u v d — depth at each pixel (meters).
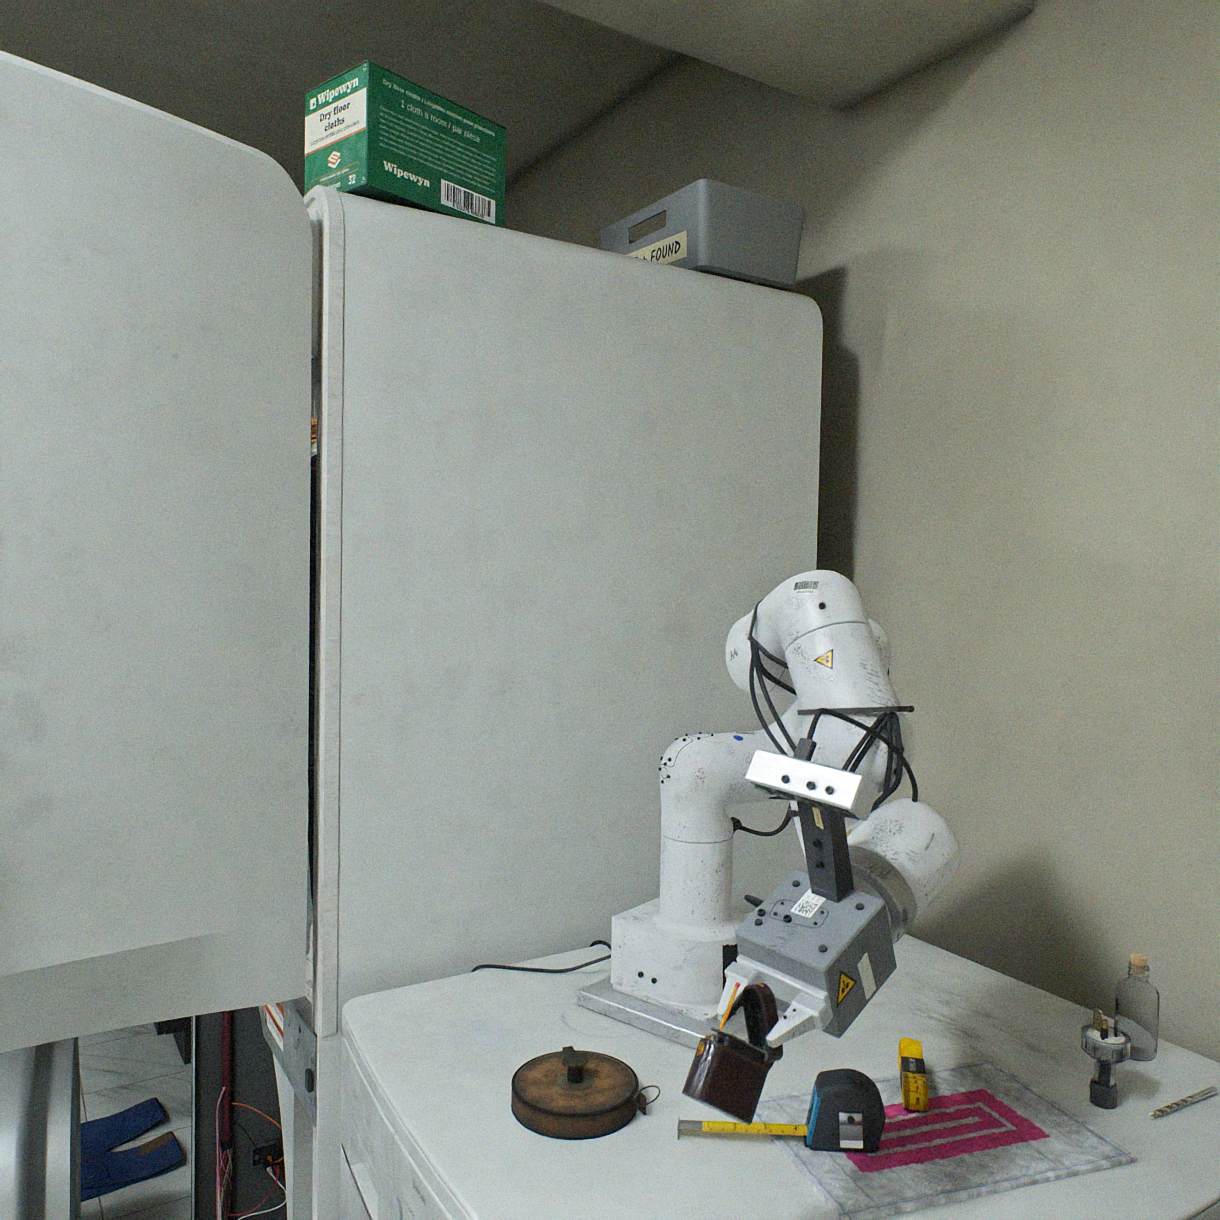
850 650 0.829
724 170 1.897
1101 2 1.250
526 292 1.214
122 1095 2.691
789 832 1.483
